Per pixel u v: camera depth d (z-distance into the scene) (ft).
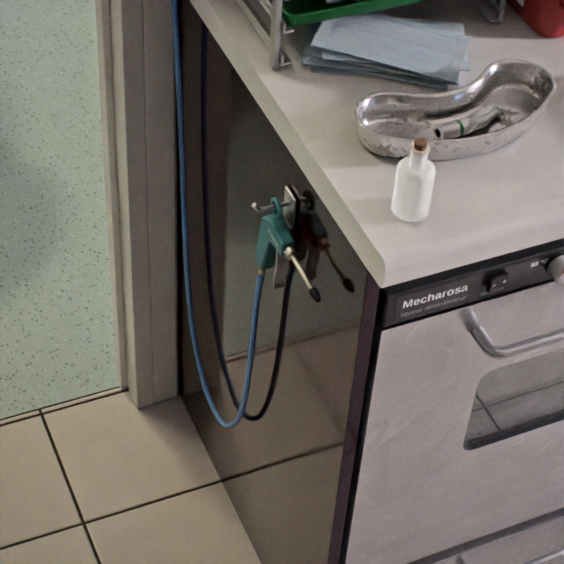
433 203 4.587
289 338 5.513
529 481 6.021
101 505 7.127
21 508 7.080
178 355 7.475
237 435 6.706
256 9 5.372
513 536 6.348
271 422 6.075
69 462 7.318
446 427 5.392
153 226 6.661
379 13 5.245
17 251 8.472
